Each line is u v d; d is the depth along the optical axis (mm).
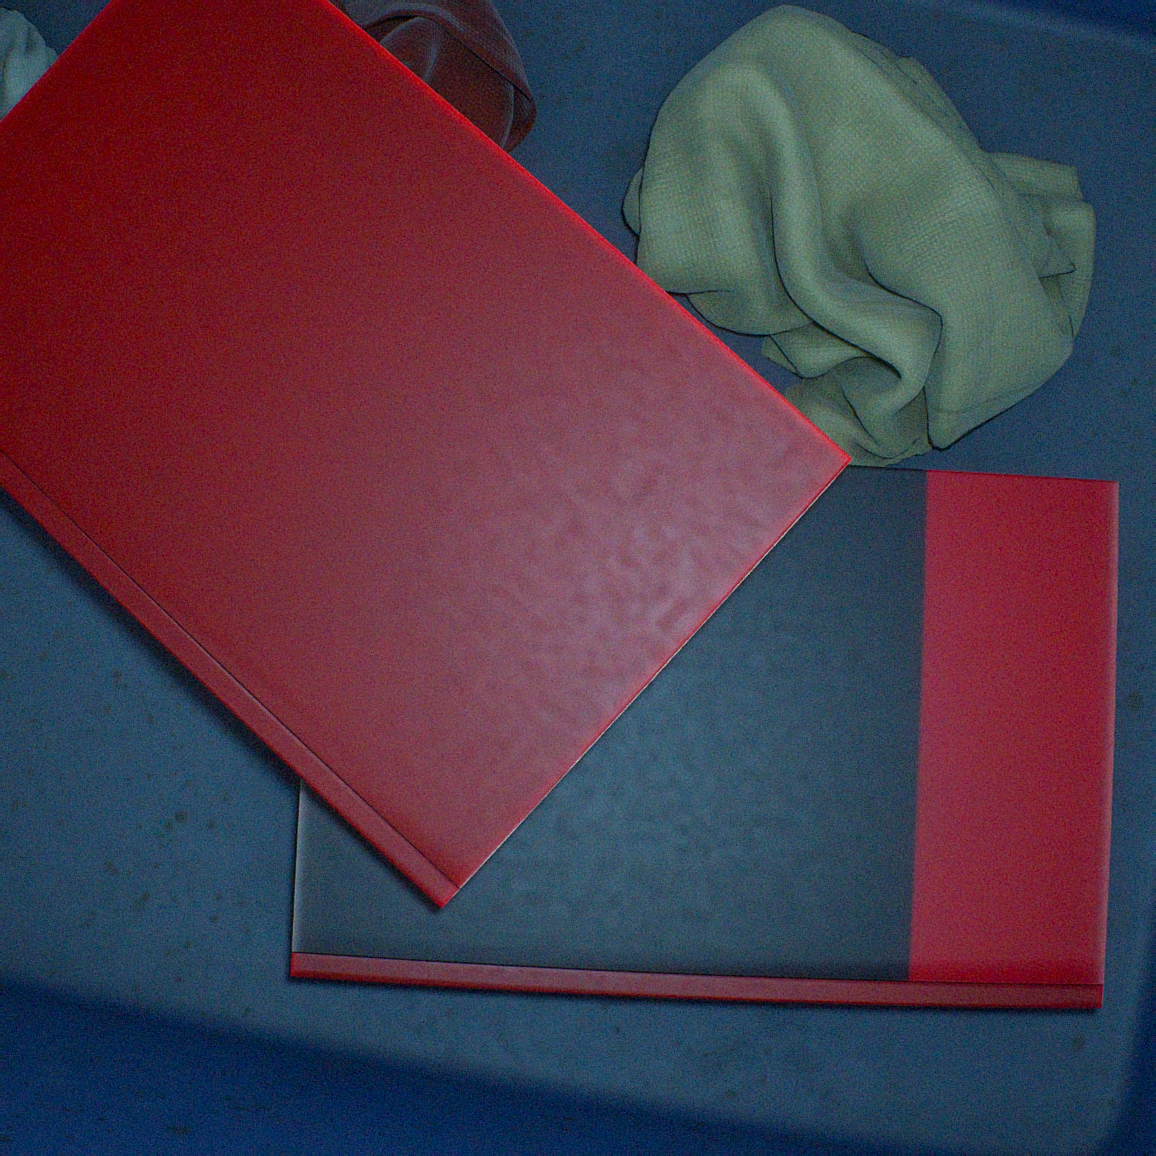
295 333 406
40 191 411
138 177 410
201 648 404
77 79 412
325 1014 482
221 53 410
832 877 444
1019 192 511
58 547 495
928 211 467
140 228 409
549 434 403
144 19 412
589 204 509
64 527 406
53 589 494
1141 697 496
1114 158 515
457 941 441
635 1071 482
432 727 401
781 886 444
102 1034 451
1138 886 490
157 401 407
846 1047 484
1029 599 453
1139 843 492
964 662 451
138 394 407
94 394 408
